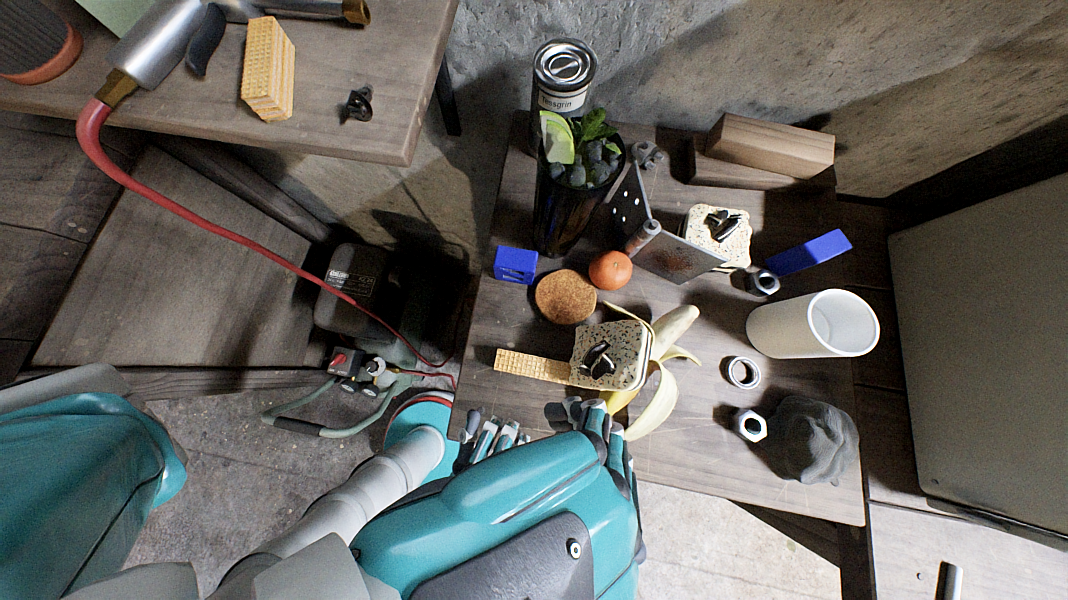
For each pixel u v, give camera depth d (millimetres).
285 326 937
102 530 73
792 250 312
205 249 669
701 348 326
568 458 64
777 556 1003
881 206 471
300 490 1104
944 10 247
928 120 333
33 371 431
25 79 260
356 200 798
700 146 364
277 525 1078
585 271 353
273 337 898
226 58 266
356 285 722
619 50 323
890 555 340
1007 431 288
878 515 350
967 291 331
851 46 282
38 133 433
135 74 242
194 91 258
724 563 1003
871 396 382
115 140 444
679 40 304
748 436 288
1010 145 343
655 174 381
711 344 327
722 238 309
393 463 645
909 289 382
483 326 341
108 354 537
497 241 366
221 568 1050
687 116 383
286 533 390
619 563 63
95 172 429
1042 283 283
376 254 741
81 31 281
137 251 553
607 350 270
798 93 331
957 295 338
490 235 368
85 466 71
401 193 716
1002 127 326
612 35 311
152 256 577
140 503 95
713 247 312
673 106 374
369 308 711
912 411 359
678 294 342
